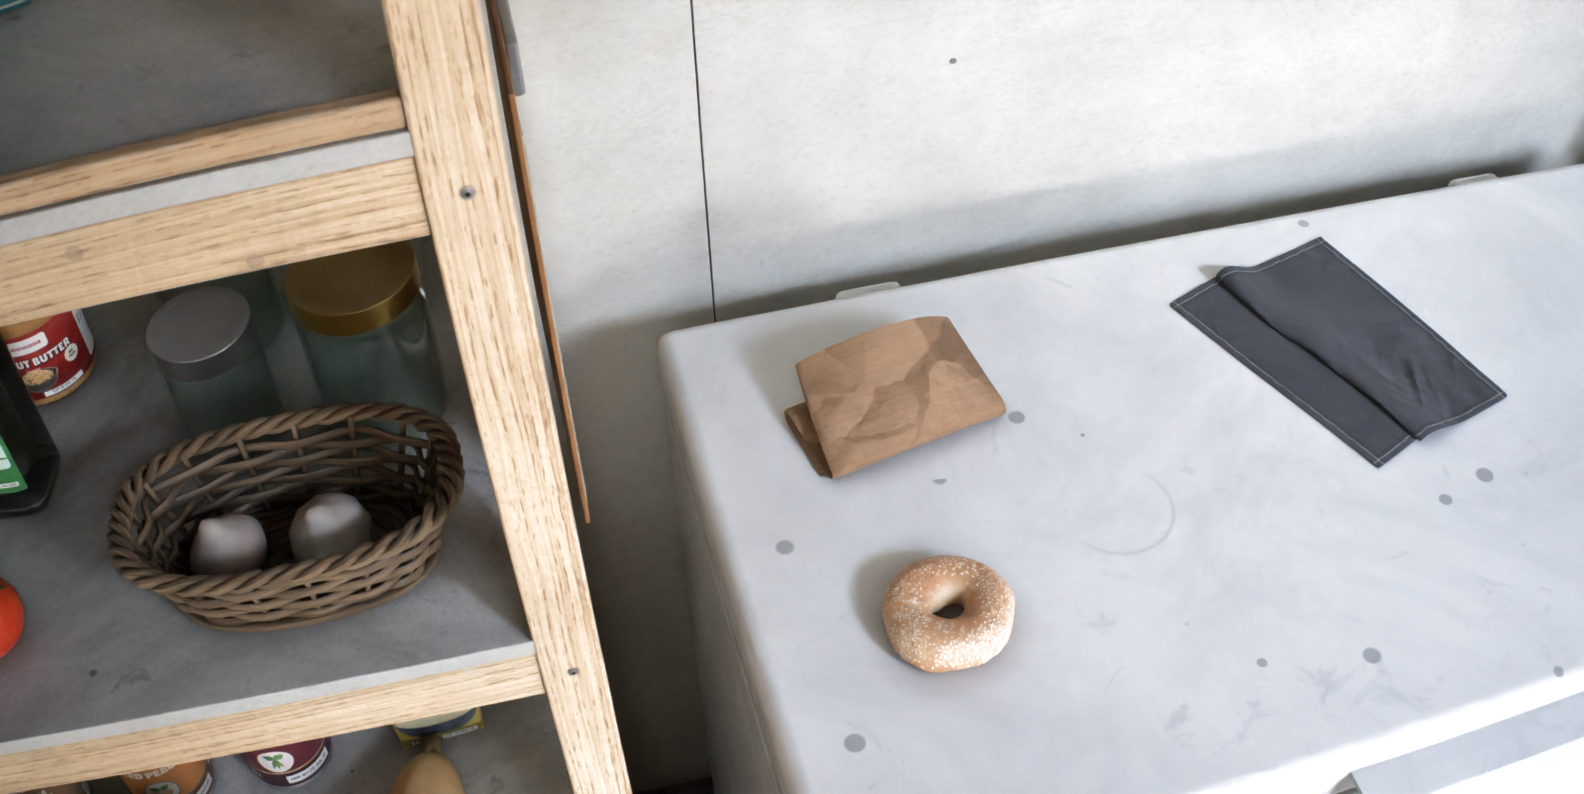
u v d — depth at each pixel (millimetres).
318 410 915
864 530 1047
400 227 656
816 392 1092
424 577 903
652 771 1823
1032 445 1097
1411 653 962
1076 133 1287
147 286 639
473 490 960
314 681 860
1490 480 1062
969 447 1097
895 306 1201
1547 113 1416
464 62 603
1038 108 1258
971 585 985
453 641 880
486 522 942
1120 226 1378
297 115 605
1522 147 1442
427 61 598
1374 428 1098
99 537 936
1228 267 1205
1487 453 1080
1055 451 1093
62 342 996
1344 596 996
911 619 963
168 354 915
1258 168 1370
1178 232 1403
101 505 955
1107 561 1023
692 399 1136
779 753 936
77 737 840
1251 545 1029
